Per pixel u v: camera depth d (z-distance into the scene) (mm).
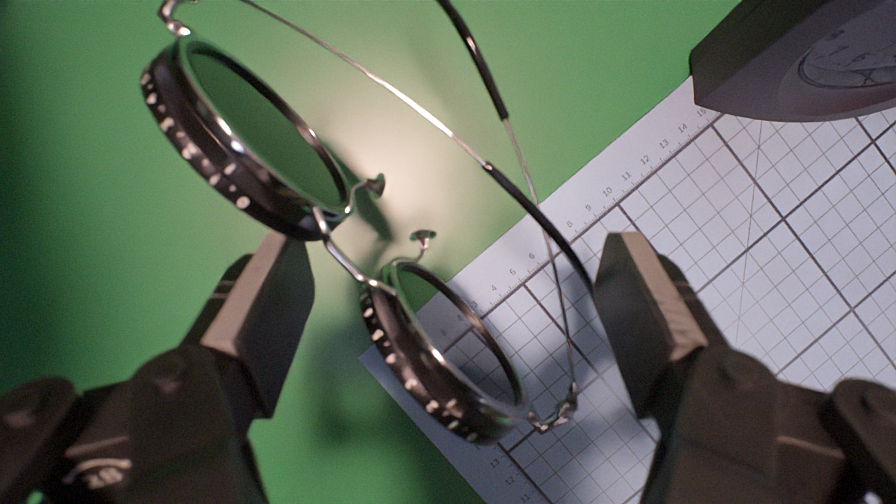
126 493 50
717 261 187
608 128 184
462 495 191
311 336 184
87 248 179
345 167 181
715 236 186
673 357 78
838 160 186
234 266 99
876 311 191
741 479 52
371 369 183
